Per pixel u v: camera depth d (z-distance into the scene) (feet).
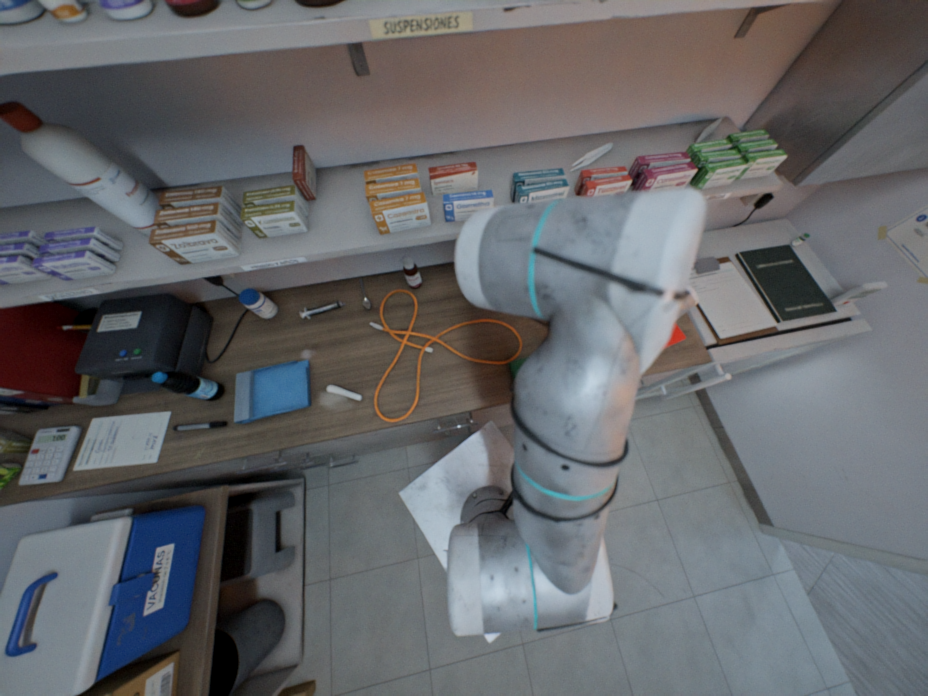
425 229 1.879
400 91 1.765
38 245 1.694
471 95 1.859
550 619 1.062
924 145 2.053
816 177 2.136
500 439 2.595
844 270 3.359
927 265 2.780
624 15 1.054
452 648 4.341
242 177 2.030
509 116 2.020
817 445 3.946
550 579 1.060
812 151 2.054
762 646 4.394
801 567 4.769
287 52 1.515
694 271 3.368
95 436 2.571
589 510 0.839
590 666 4.286
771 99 2.231
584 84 1.930
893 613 4.561
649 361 0.683
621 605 4.556
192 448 2.547
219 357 2.845
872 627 4.494
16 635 2.034
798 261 3.388
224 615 4.248
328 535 4.851
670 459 5.358
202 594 2.909
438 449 5.372
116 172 1.542
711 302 3.202
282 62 1.546
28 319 2.388
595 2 1.007
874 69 1.717
